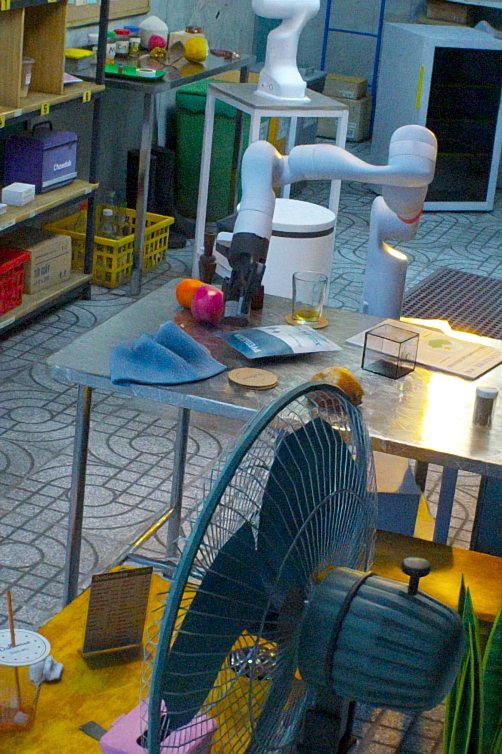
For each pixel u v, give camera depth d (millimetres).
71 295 5544
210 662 1306
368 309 3333
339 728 1376
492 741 2392
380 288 3304
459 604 2211
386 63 7290
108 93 6049
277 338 2920
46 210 5040
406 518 3418
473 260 6515
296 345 2911
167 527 3842
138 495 4003
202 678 1305
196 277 5795
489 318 5726
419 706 1306
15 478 4029
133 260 5556
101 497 3970
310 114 5302
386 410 2716
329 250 4598
